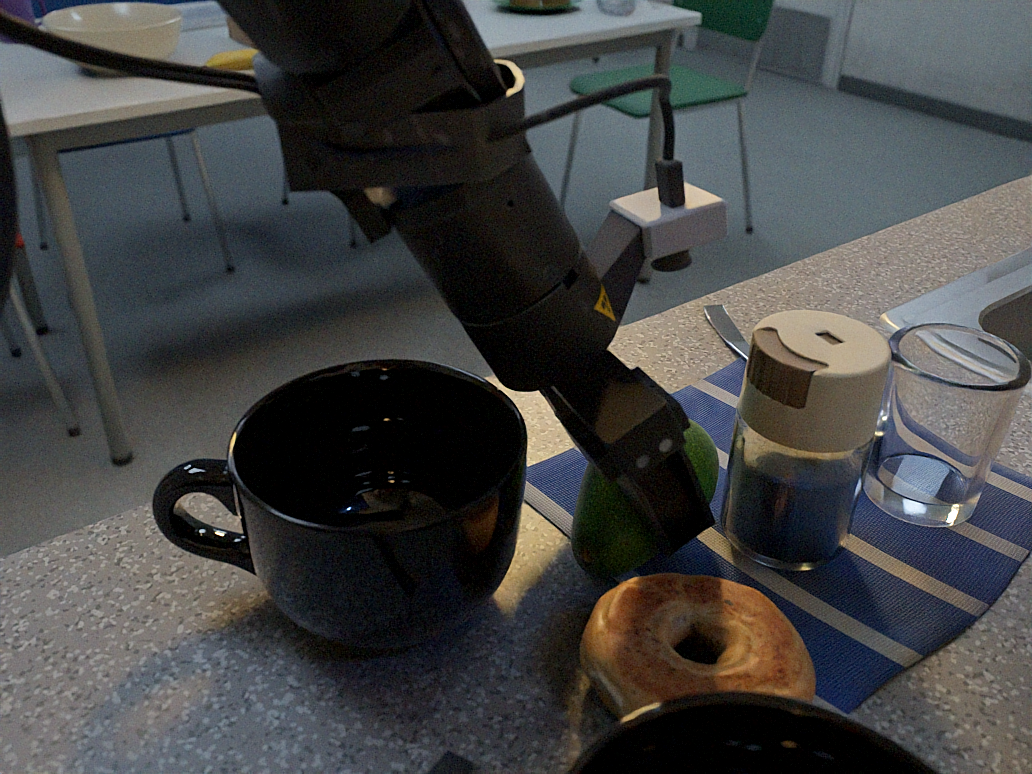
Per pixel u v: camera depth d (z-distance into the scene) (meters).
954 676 0.390
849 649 0.399
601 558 0.412
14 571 0.436
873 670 0.390
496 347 0.367
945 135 3.941
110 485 1.935
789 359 0.389
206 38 2.076
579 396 0.360
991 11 3.847
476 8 2.385
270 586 0.374
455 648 0.399
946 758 0.357
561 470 0.501
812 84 4.600
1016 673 0.391
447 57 0.301
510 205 0.336
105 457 2.014
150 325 2.504
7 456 2.014
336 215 3.153
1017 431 0.539
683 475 0.380
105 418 1.928
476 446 0.430
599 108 4.228
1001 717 0.373
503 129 0.312
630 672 0.353
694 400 0.560
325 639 0.403
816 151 3.755
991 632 0.410
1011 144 3.848
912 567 0.441
